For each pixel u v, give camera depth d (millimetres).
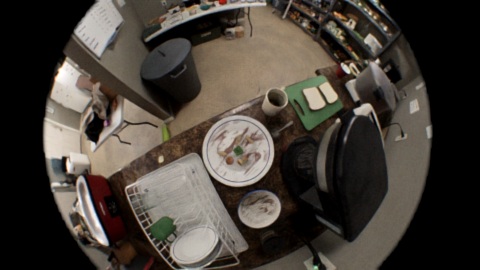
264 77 1559
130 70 670
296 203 403
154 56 824
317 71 615
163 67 796
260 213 406
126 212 391
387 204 132
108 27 252
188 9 965
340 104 494
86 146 1374
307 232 335
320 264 134
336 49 1591
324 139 205
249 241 385
